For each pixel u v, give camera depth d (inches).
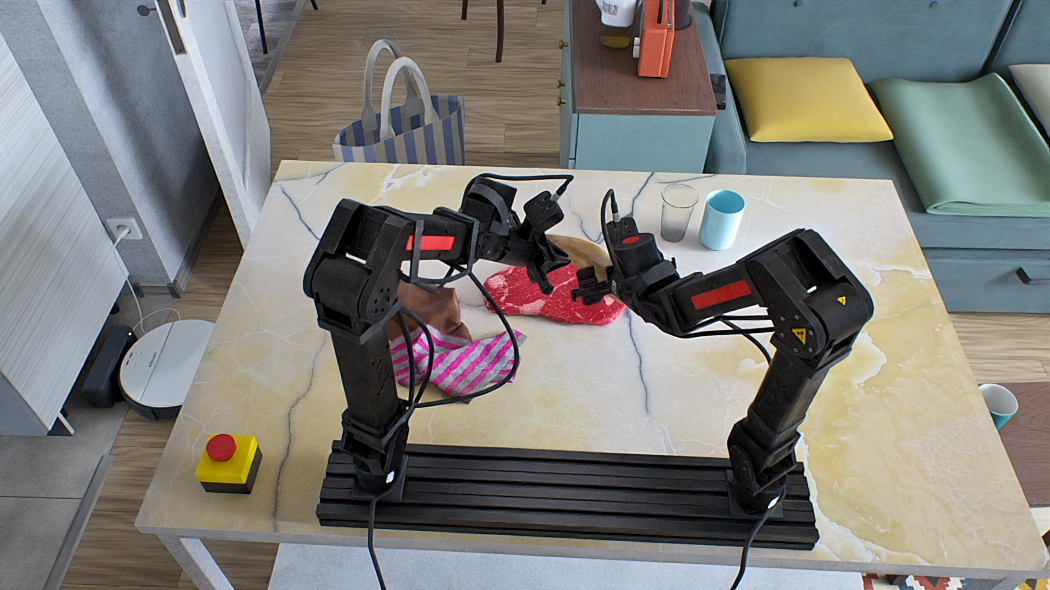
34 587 74.28
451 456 45.13
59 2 73.34
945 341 52.50
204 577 49.94
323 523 43.33
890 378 50.45
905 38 99.34
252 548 76.86
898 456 46.61
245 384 50.17
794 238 33.19
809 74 93.58
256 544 77.14
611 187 63.24
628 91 77.04
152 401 84.65
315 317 53.97
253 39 141.38
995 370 91.38
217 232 107.25
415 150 100.04
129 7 85.91
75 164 83.97
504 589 65.04
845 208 61.50
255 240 59.12
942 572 42.71
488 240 42.10
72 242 84.46
